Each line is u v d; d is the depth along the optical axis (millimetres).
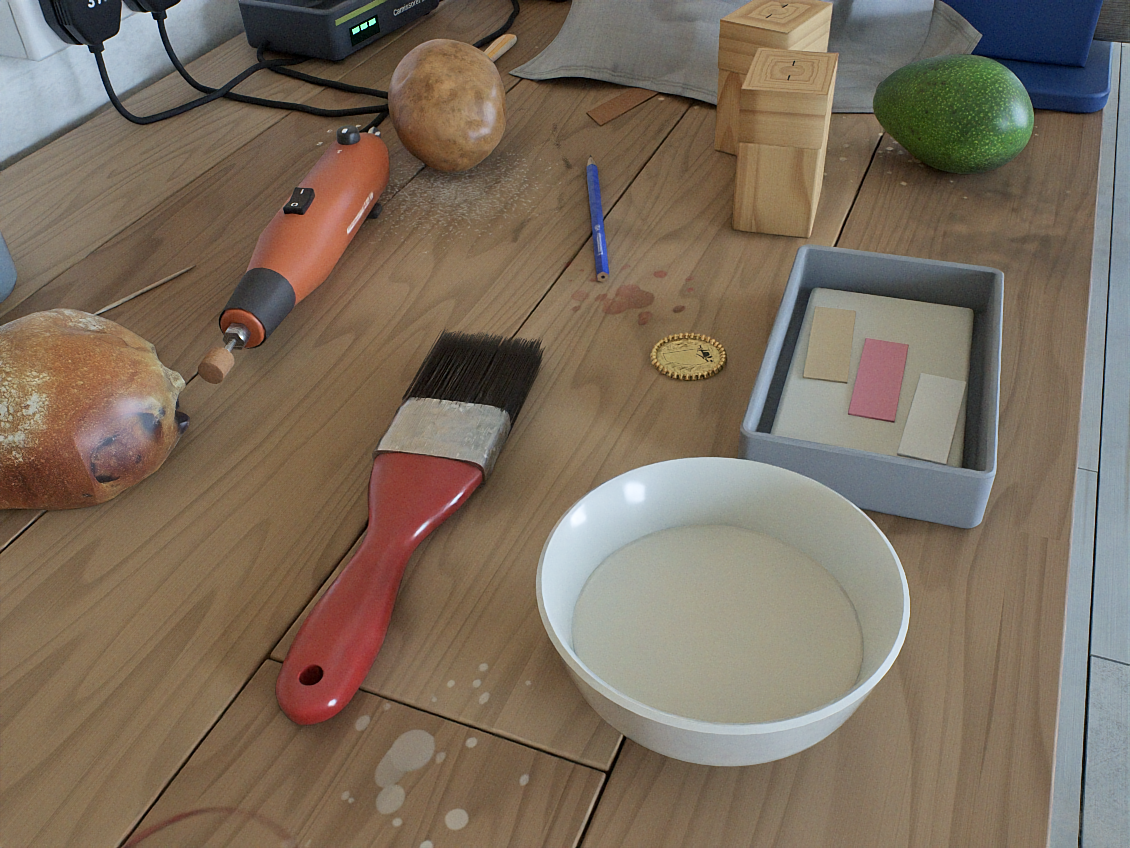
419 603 414
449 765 359
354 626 387
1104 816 1305
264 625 408
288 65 851
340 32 827
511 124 750
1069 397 497
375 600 397
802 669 353
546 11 927
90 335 463
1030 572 415
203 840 341
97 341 461
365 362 538
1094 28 738
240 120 772
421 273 601
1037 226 617
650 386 514
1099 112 732
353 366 535
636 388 513
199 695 384
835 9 818
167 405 470
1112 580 1592
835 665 354
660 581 385
